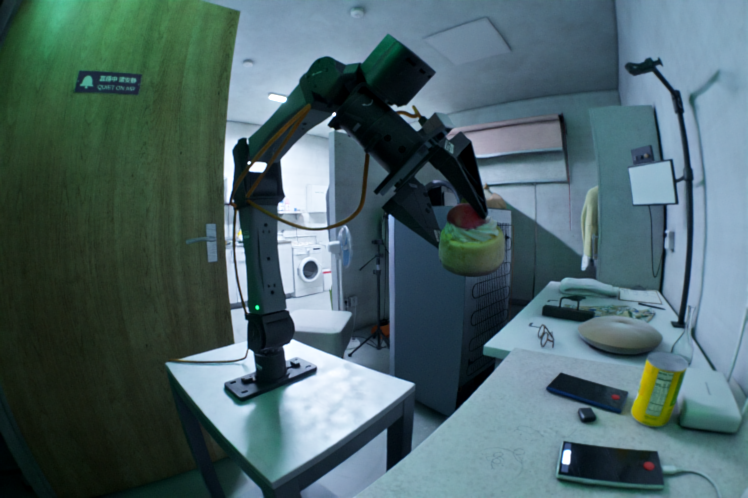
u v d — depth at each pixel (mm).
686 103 573
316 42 2200
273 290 518
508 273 1562
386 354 2378
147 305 900
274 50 2259
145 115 836
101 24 612
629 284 1252
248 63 2367
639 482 183
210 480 598
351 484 1009
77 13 520
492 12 1666
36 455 475
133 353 851
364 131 330
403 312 1628
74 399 656
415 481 292
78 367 687
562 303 1101
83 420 667
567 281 1350
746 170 277
